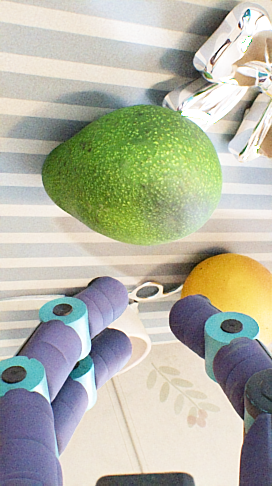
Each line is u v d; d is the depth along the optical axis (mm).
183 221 273
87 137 283
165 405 607
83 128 296
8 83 286
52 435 140
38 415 140
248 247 465
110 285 186
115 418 578
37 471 126
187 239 431
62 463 531
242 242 456
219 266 424
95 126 285
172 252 438
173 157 261
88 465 538
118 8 273
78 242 395
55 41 276
